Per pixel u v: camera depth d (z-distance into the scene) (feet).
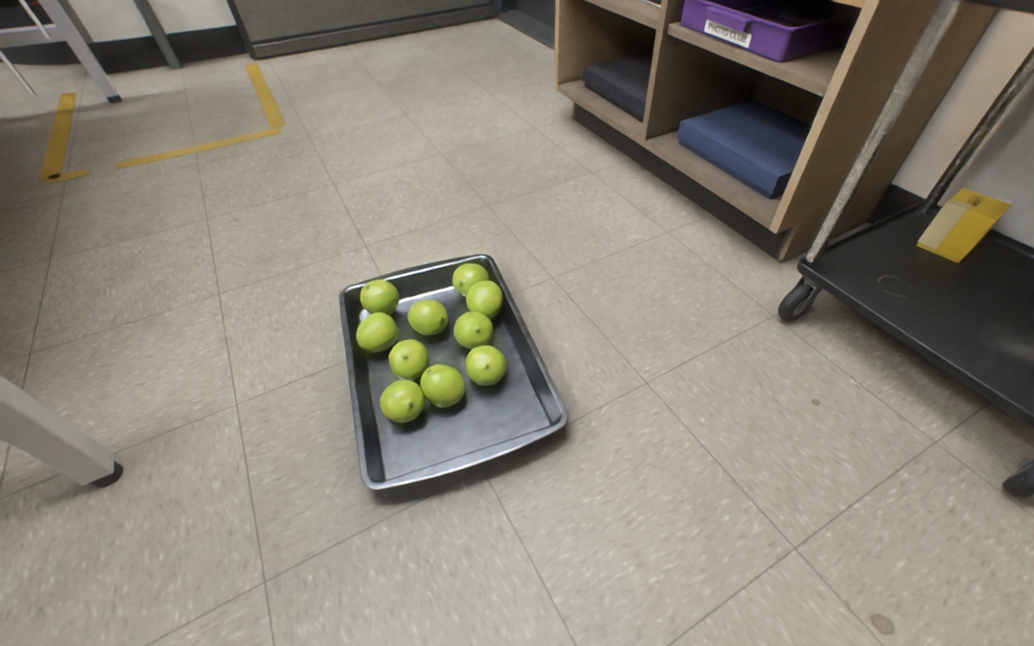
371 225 3.666
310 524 2.123
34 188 4.079
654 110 3.582
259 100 5.315
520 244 3.478
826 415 2.471
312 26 6.255
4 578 2.003
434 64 6.015
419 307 2.731
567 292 3.126
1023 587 1.932
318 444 2.393
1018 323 2.424
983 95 2.800
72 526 2.138
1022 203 2.826
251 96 5.399
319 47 6.416
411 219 3.712
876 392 2.564
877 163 3.069
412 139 4.628
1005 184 2.858
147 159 4.415
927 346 2.269
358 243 3.514
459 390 2.428
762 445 2.359
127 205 3.898
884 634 1.822
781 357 2.735
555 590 1.931
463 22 7.127
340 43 6.504
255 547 2.059
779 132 3.415
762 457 2.316
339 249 3.469
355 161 4.351
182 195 3.995
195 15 5.907
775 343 2.807
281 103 5.259
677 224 3.621
